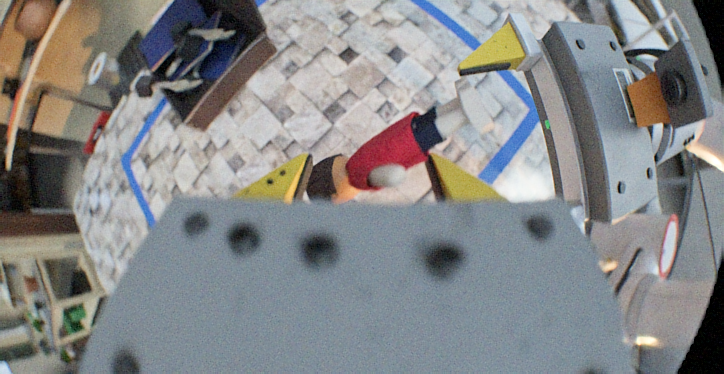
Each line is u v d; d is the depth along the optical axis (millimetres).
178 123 519
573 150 86
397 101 451
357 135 456
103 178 558
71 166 1770
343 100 465
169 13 450
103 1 567
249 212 50
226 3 439
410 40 458
